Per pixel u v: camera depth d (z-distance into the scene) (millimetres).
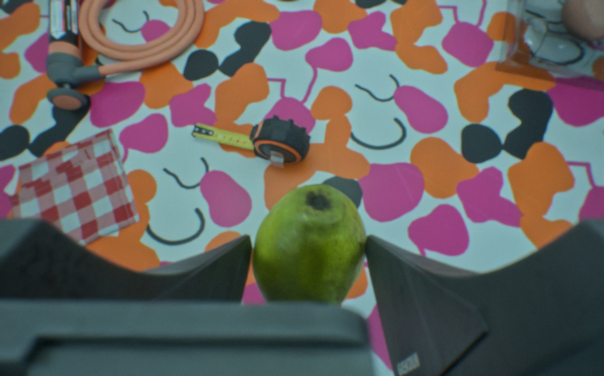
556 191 348
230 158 381
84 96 399
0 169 393
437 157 368
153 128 400
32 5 480
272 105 402
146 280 60
